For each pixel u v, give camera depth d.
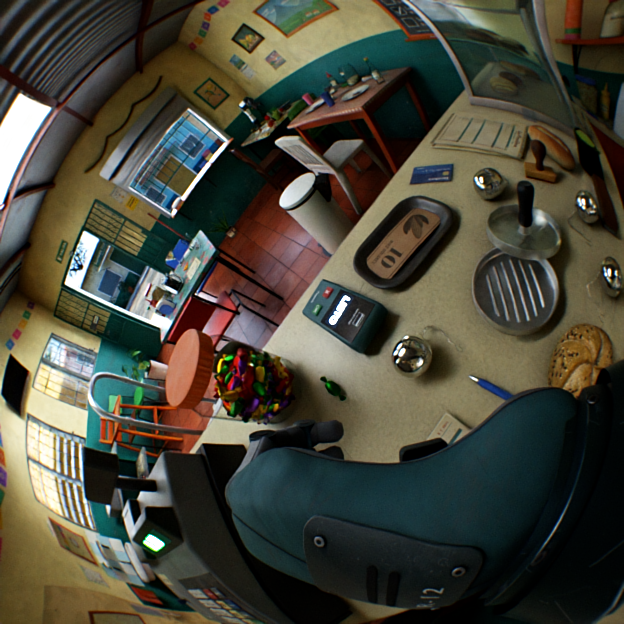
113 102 1.504
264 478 0.058
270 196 3.129
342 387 0.337
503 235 0.237
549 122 0.185
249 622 0.095
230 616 0.107
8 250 0.911
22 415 0.845
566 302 0.174
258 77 2.045
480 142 0.313
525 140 0.241
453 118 0.375
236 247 3.115
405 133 1.789
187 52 1.610
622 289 0.087
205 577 0.146
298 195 1.331
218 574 0.150
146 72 1.493
